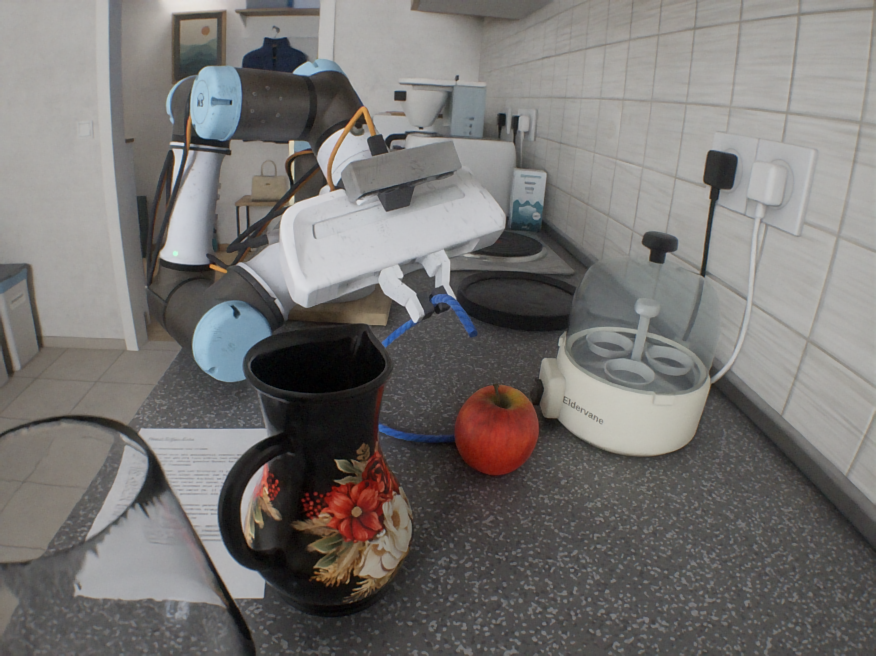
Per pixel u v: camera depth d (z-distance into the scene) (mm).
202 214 512
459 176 475
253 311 464
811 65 396
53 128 1968
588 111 956
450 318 687
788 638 249
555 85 1142
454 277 842
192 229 511
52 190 2072
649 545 332
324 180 602
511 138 1554
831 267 394
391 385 521
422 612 280
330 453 236
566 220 1091
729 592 288
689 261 632
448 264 442
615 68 828
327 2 1902
